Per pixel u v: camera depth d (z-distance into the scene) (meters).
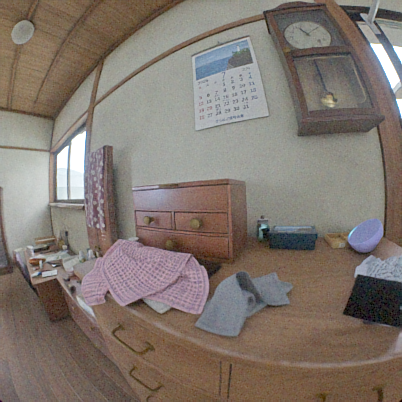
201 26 0.686
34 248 1.278
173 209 0.432
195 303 0.217
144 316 0.186
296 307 0.175
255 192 0.595
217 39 0.644
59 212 1.830
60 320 0.797
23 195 1.742
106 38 1.018
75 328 0.773
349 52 0.282
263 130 0.573
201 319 0.178
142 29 0.960
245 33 0.571
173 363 0.184
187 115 0.735
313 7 0.298
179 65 0.760
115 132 1.031
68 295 0.766
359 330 0.091
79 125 1.530
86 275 0.280
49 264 1.081
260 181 0.585
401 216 0.301
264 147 0.574
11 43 0.495
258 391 0.113
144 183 0.877
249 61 0.572
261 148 0.580
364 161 0.392
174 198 0.429
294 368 0.086
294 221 0.525
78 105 1.501
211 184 0.378
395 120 0.296
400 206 0.305
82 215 1.343
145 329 0.208
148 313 0.193
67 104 1.793
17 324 0.522
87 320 0.621
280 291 0.212
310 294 0.195
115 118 1.039
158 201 0.455
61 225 1.807
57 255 1.318
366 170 0.390
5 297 0.719
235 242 0.385
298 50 0.369
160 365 0.202
